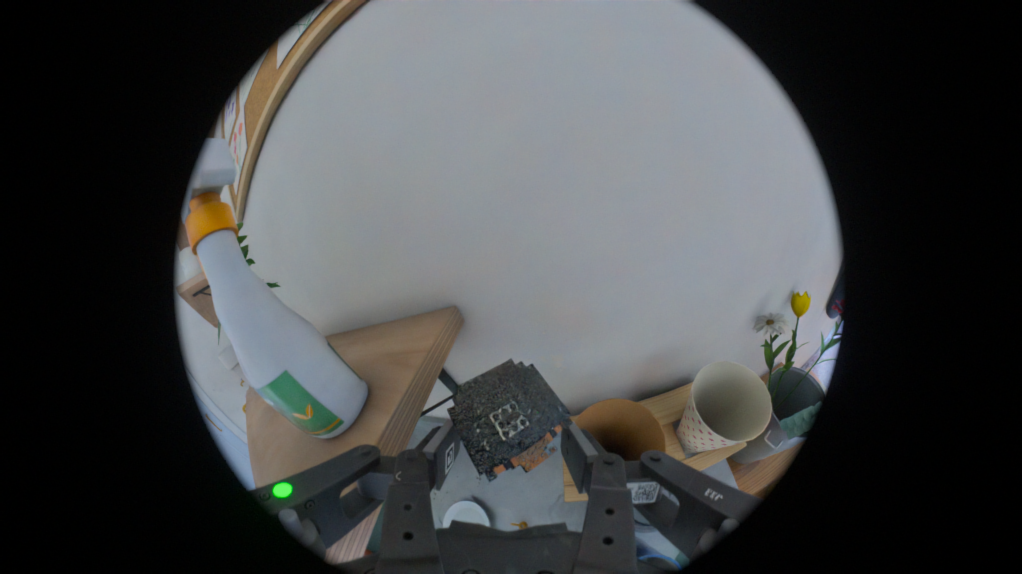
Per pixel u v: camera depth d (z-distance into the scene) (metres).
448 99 0.091
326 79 0.068
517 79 0.081
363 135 0.103
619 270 0.138
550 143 0.102
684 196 0.101
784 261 0.090
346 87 0.077
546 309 0.164
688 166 0.089
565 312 0.163
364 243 0.152
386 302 0.185
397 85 0.083
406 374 0.098
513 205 0.125
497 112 0.095
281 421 0.065
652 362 0.188
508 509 0.186
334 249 0.160
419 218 0.136
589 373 0.203
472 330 0.186
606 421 0.160
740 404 0.084
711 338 0.162
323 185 0.124
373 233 0.146
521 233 0.134
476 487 0.236
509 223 0.132
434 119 0.098
